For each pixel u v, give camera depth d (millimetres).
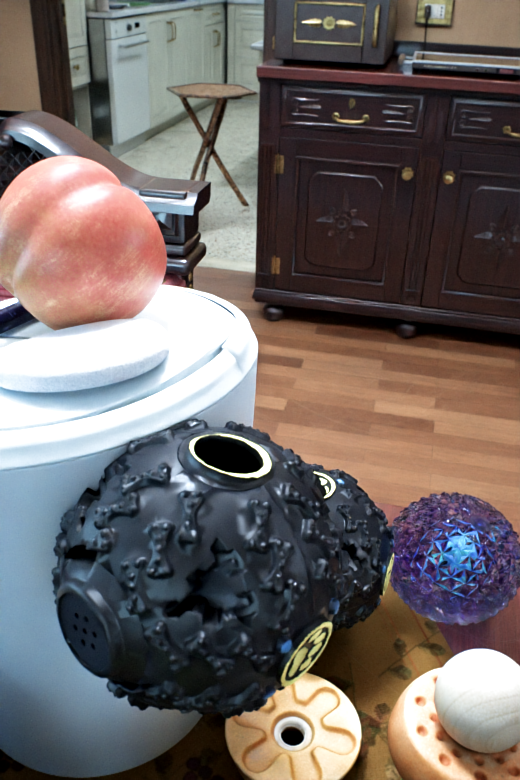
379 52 2194
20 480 271
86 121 4654
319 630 259
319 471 480
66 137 691
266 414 2179
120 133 4727
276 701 433
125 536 244
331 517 443
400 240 2436
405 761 344
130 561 237
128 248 315
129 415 278
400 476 1934
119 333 306
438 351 2558
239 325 339
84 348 294
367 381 2364
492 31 2471
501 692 323
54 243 304
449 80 2125
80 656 257
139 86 4908
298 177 2408
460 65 2142
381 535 460
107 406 280
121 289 321
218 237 3529
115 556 243
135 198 324
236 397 318
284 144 2365
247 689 250
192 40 5789
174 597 235
